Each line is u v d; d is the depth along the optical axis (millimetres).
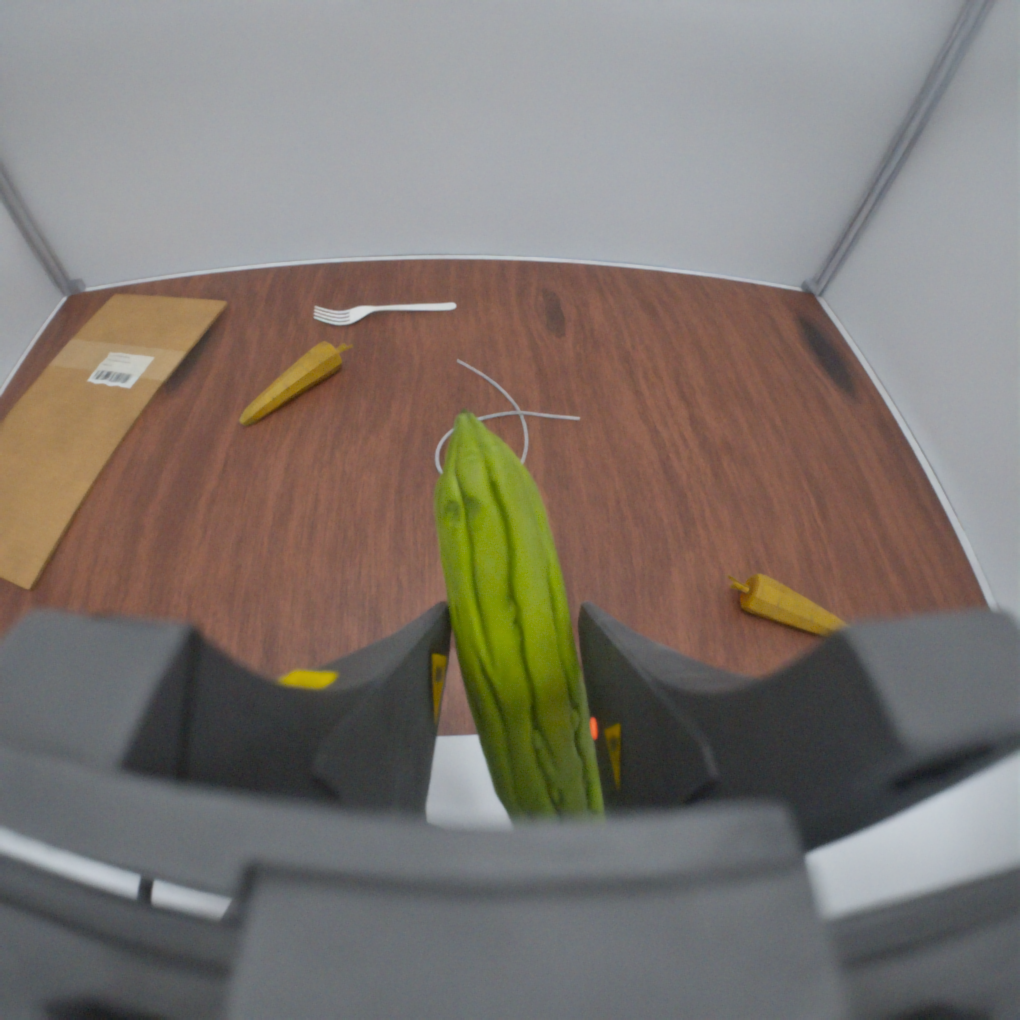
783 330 591
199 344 493
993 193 353
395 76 407
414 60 395
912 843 286
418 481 419
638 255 627
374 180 509
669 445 463
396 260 593
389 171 502
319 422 445
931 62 357
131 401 440
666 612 375
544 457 443
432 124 458
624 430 468
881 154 468
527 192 541
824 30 353
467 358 502
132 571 353
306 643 341
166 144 422
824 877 276
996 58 296
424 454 434
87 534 365
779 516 432
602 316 560
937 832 289
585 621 130
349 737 60
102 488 390
